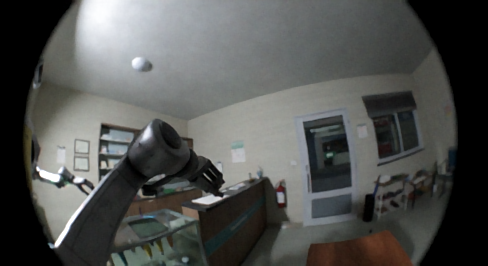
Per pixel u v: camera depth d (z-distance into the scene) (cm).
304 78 195.2
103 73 96.0
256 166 246.8
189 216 88.3
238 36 111.0
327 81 197.4
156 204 184.5
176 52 118.0
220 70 167.4
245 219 145.8
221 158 285.0
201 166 25.6
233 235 116.5
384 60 97.1
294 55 141.3
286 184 216.8
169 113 283.1
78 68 56.3
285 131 228.8
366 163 152.7
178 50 115.9
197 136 326.5
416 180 65.2
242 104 275.9
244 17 86.6
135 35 73.1
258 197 197.9
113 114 164.0
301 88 221.0
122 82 132.6
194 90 208.7
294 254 120.2
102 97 139.5
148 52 103.1
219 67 160.6
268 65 164.0
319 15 72.9
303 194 199.7
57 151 51.3
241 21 91.4
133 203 146.0
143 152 14.8
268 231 200.2
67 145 72.7
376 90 145.8
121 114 180.4
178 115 304.3
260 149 247.0
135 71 123.9
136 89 162.1
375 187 124.1
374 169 142.8
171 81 170.3
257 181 185.7
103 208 7.1
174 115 300.0
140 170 15.4
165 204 201.4
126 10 40.4
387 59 91.1
